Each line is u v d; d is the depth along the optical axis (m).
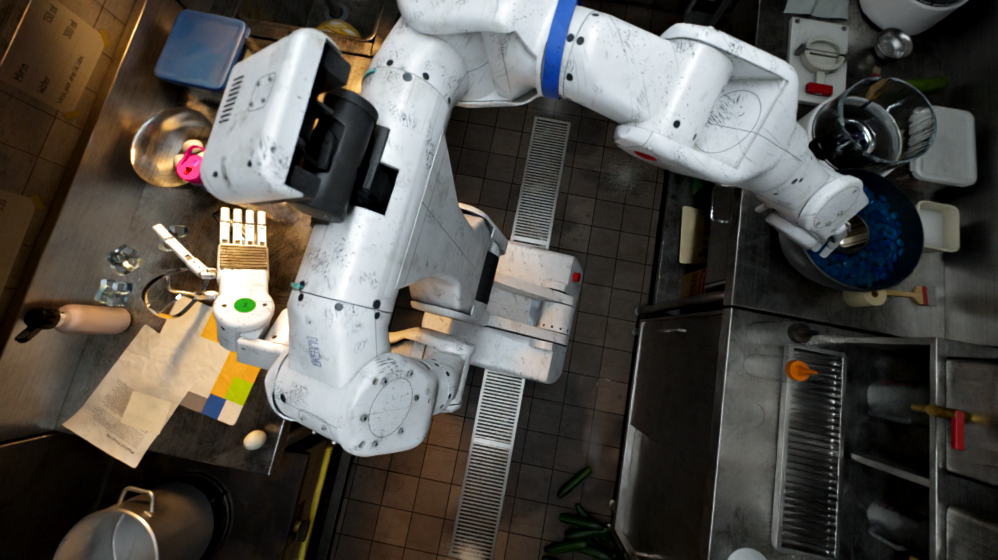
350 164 0.307
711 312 1.047
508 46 0.372
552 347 1.326
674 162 0.390
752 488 0.872
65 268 0.851
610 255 1.784
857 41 1.070
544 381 1.324
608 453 1.636
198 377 0.907
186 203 0.983
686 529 1.019
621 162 1.863
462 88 0.426
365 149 0.325
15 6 0.523
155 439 0.886
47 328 0.777
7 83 0.725
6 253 0.769
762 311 0.948
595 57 0.351
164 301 0.940
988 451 0.632
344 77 0.275
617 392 1.679
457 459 1.630
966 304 0.901
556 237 1.798
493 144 1.876
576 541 1.520
